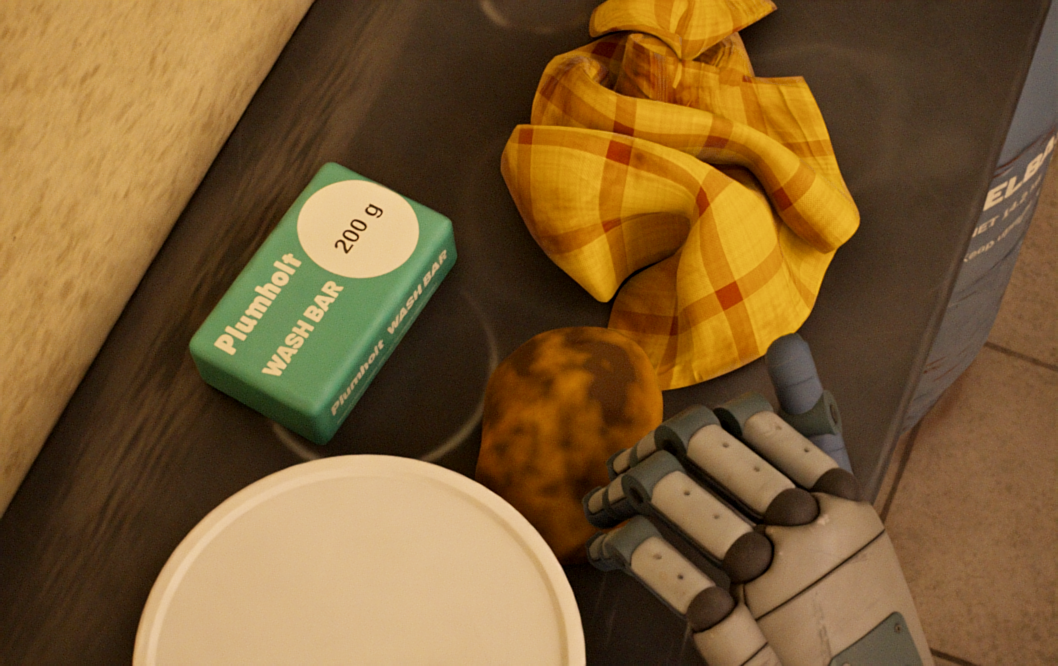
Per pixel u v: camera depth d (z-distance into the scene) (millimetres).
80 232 678
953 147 749
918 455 1572
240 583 560
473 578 557
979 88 763
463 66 782
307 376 674
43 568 677
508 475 635
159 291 735
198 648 549
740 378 701
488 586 555
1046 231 1677
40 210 643
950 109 758
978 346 1470
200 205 754
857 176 744
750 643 535
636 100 694
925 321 709
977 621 1493
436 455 692
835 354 704
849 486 562
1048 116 1181
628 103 692
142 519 685
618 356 654
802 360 589
